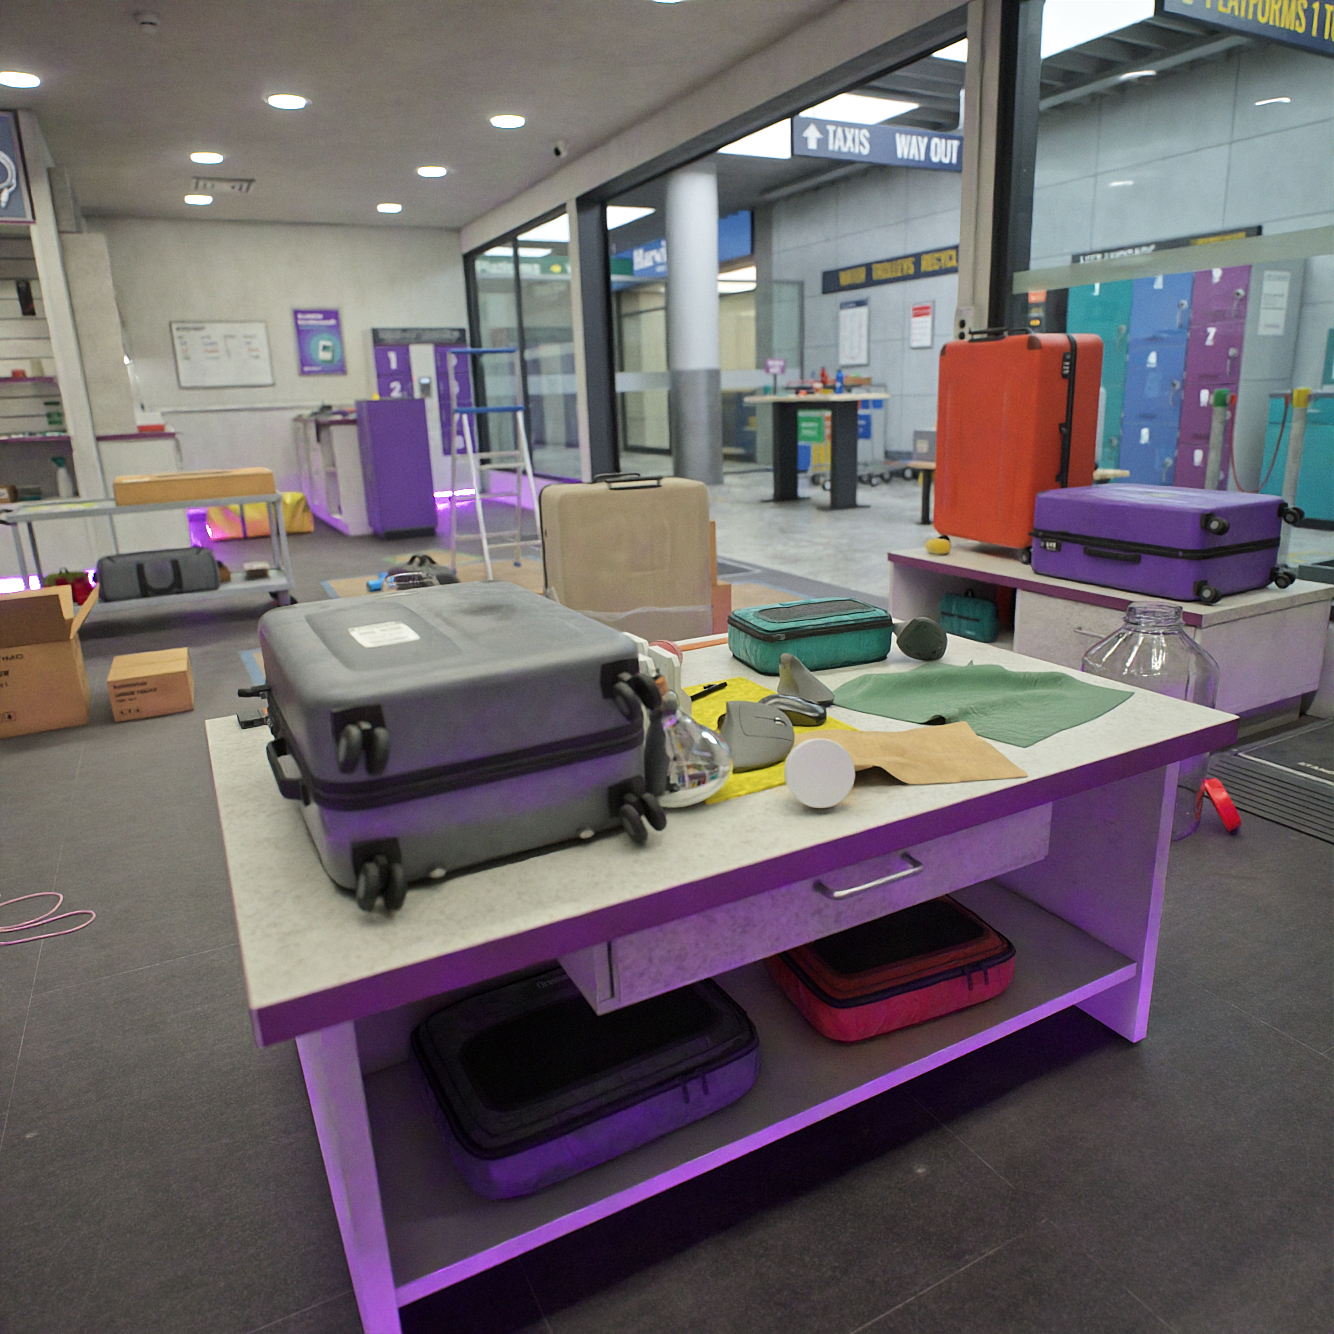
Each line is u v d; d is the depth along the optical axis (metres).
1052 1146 1.318
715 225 10.029
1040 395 3.069
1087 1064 1.475
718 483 10.678
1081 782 1.204
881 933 1.386
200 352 8.775
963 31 3.983
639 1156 1.129
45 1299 1.133
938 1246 1.171
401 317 9.540
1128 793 1.438
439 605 1.177
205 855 2.271
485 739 0.944
